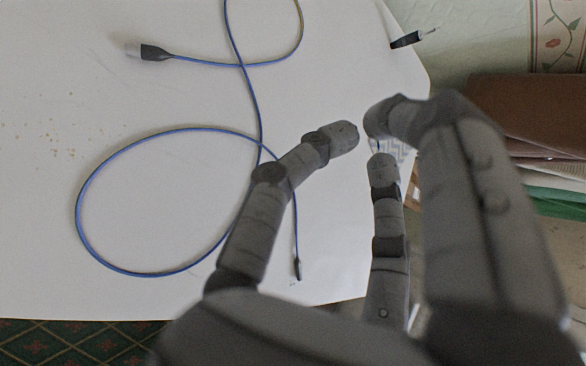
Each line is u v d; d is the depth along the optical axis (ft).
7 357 1.661
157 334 2.711
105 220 0.467
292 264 0.858
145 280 0.539
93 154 0.436
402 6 1.078
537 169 1.637
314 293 0.974
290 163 0.296
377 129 0.285
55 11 0.342
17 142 0.345
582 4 0.603
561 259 2.211
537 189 1.730
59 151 0.394
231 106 0.619
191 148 0.571
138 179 0.503
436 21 1.078
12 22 0.303
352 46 0.883
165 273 0.563
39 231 0.385
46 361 1.902
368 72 0.971
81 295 0.446
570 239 2.185
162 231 0.554
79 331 2.117
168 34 0.486
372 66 0.985
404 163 1.312
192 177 0.584
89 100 0.414
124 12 0.419
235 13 0.574
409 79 1.228
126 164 0.482
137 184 0.503
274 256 0.797
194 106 0.558
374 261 0.305
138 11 0.436
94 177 0.443
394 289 0.245
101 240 0.466
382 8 0.984
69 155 0.407
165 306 0.579
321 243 0.942
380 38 1.000
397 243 0.301
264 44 0.646
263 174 0.283
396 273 0.263
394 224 0.322
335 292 1.077
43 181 0.382
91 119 0.423
